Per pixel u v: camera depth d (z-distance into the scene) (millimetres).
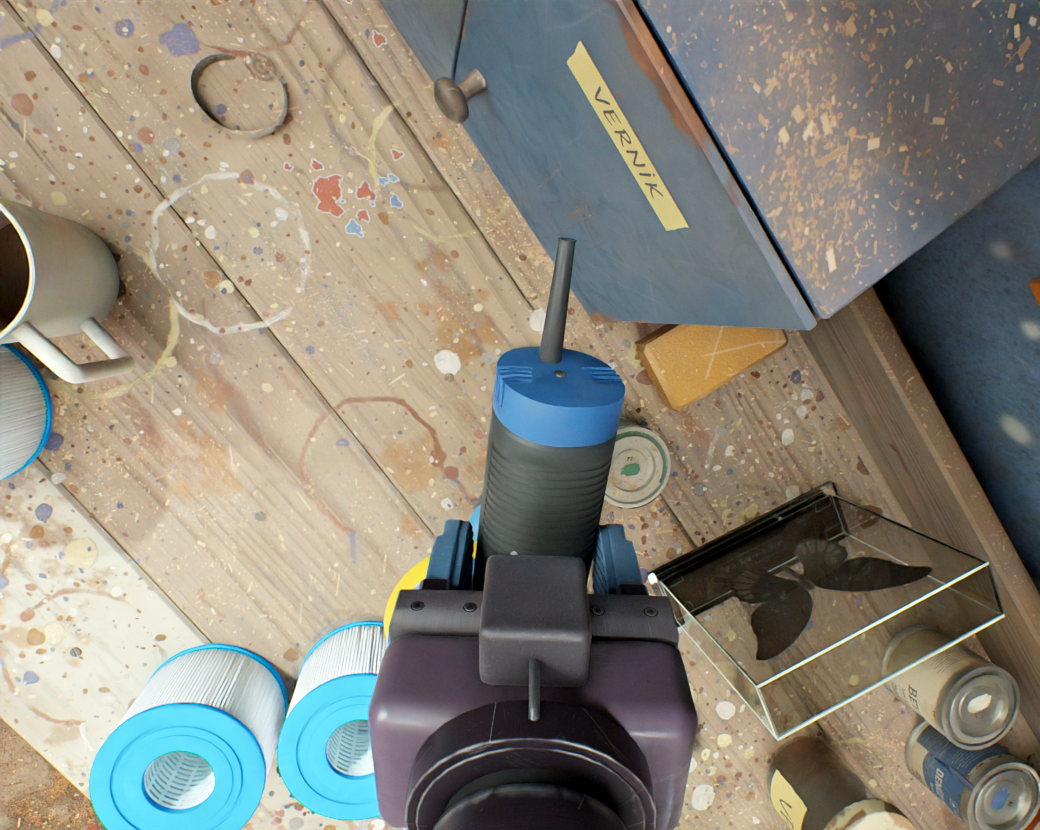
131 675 503
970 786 569
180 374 477
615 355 532
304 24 458
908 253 234
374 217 485
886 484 594
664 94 218
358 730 512
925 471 520
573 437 244
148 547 491
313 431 499
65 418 468
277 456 498
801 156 222
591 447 250
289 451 499
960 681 547
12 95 435
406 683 192
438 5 357
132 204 456
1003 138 234
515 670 189
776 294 238
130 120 448
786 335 528
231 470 493
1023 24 229
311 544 512
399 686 191
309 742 447
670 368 512
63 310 394
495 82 357
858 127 224
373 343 498
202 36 449
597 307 478
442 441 518
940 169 232
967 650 579
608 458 260
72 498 479
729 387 554
